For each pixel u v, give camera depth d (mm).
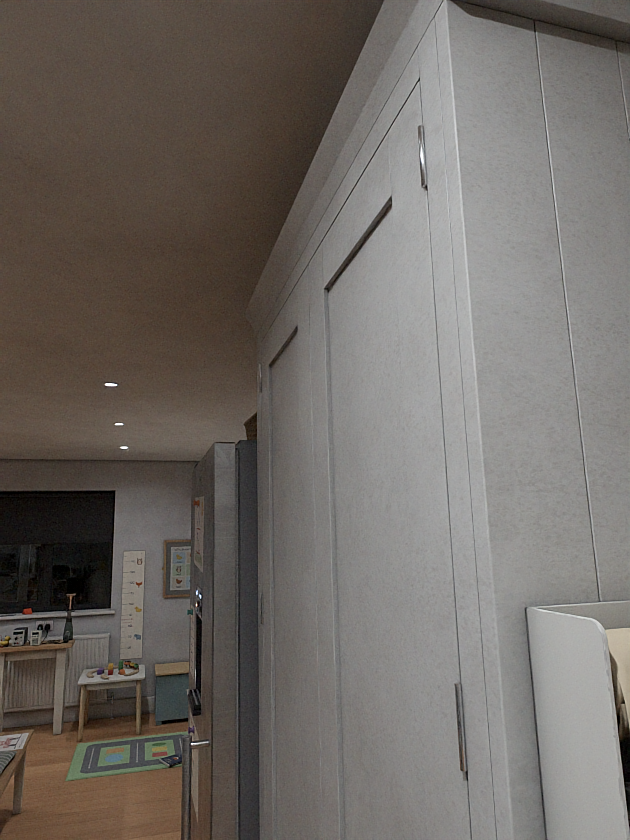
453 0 563
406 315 624
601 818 378
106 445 4941
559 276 534
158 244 1572
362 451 762
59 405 3427
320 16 891
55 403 3375
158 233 1515
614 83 602
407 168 633
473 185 527
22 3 857
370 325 747
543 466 491
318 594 906
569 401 511
